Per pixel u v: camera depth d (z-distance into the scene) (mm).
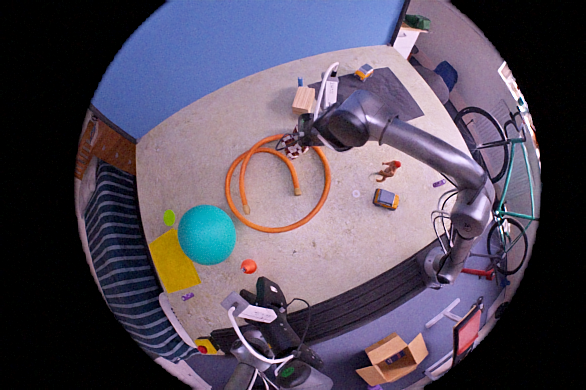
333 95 429
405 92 722
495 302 1033
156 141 680
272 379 1014
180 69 516
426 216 608
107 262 700
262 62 698
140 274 949
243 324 529
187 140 675
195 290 552
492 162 1267
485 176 173
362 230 602
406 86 732
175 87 580
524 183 826
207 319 526
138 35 222
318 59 759
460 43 962
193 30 387
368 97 249
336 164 649
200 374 945
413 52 1411
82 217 735
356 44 761
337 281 567
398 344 891
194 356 1027
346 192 629
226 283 563
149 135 689
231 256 584
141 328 612
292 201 623
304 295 557
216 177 641
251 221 609
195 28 384
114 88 333
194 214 453
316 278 570
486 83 968
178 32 354
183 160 657
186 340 882
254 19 468
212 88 705
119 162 1010
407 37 923
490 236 1167
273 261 582
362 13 557
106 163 928
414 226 602
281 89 719
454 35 954
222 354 488
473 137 1495
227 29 462
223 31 462
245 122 686
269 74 739
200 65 557
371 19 600
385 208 616
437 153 197
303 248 591
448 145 193
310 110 695
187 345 877
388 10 539
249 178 640
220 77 671
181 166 652
